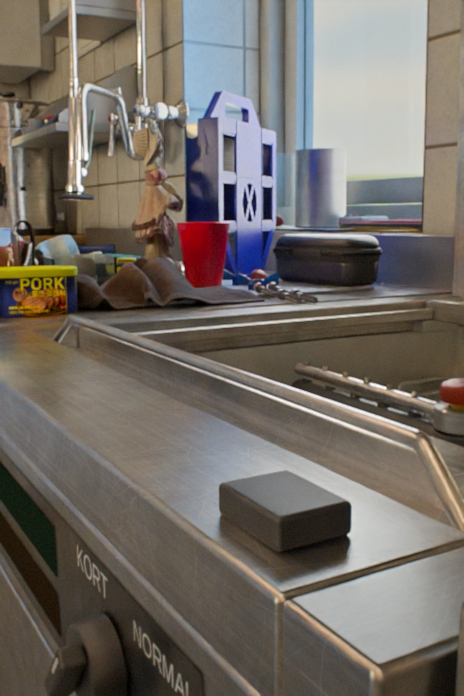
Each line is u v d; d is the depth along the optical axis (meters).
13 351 0.609
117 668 0.325
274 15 1.789
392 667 0.179
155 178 1.114
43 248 1.204
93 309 0.869
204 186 1.163
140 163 2.009
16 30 2.473
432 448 0.296
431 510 0.327
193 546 0.258
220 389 0.497
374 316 0.909
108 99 1.953
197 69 1.764
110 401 0.440
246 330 0.825
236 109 1.828
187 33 1.739
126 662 0.330
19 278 0.802
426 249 1.095
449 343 0.998
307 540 0.243
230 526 0.261
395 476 0.353
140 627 0.310
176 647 0.278
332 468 0.383
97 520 0.348
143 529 0.298
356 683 0.183
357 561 0.233
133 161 2.049
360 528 0.258
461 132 0.970
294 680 0.208
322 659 0.195
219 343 0.829
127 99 1.977
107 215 2.256
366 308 0.922
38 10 2.497
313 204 1.472
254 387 0.408
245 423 0.468
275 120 1.831
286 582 0.220
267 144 1.359
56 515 0.408
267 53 1.807
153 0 1.853
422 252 1.103
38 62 2.523
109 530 0.334
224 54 1.792
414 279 1.122
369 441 0.368
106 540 0.343
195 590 0.260
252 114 1.306
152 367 0.593
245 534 0.254
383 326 0.939
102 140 2.140
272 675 0.219
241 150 1.221
